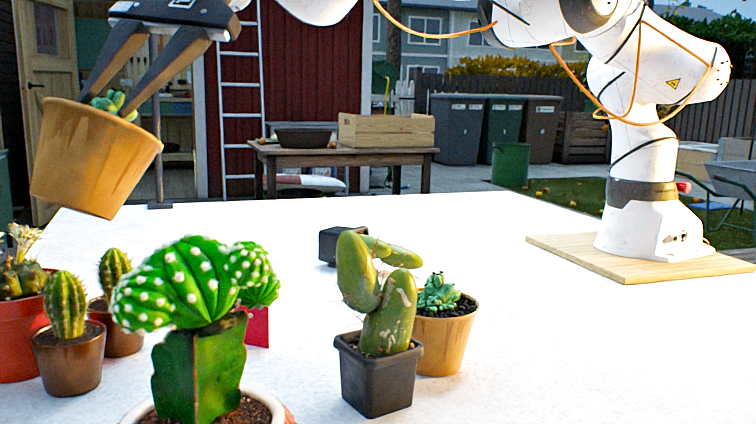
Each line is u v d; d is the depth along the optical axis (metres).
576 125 9.211
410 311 0.576
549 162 9.242
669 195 1.104
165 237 1.225
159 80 0.519
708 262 1.097
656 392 0.646
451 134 8.573
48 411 0.579
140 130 0.489
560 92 10.004
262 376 0.658
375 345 0.578
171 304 0.453
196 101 5.675
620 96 1.112
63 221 1.338
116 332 0.680
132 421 0.510
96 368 0.615
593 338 0.782
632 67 1.021
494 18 0.924
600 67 1.139
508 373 0.680
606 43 0.988
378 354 0.579
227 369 0.527
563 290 0.966
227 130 5.866
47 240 1.180
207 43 0.545
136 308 0.439
